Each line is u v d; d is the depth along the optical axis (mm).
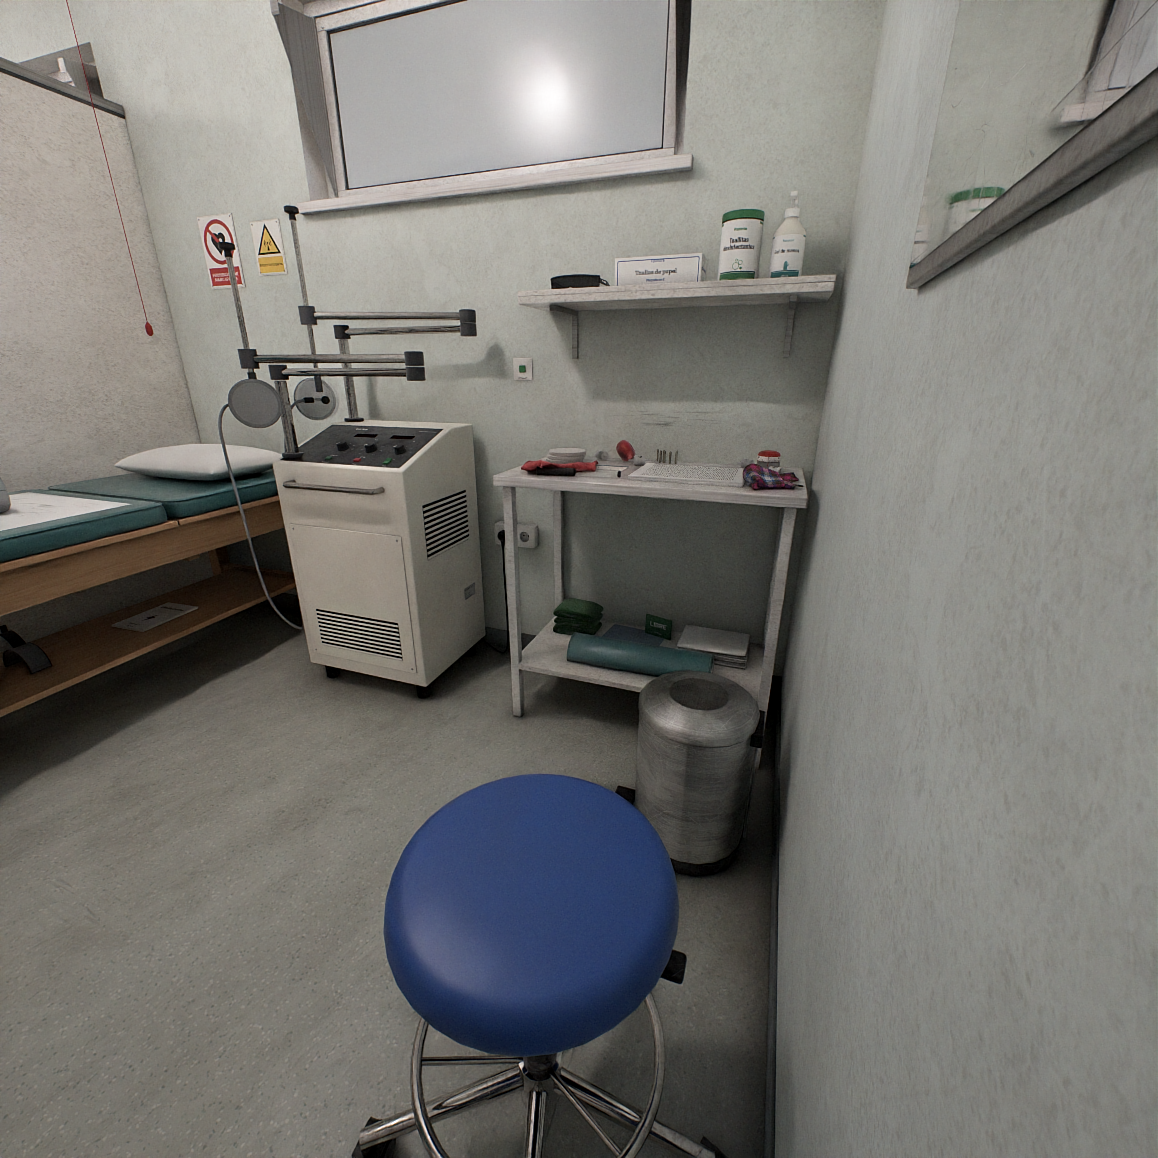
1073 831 190
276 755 1629
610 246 1631
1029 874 214
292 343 2129
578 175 1567
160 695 1930
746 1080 883
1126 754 169
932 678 355
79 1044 930
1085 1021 172
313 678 2036
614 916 595
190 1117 839
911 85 743
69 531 1432
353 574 1784
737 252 1351
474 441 2001
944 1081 264
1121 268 205
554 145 1689
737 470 1540
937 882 304
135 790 1493
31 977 1033
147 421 2248
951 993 269
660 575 1926
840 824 586
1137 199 200
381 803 1448
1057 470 232
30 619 1964
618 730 1742
